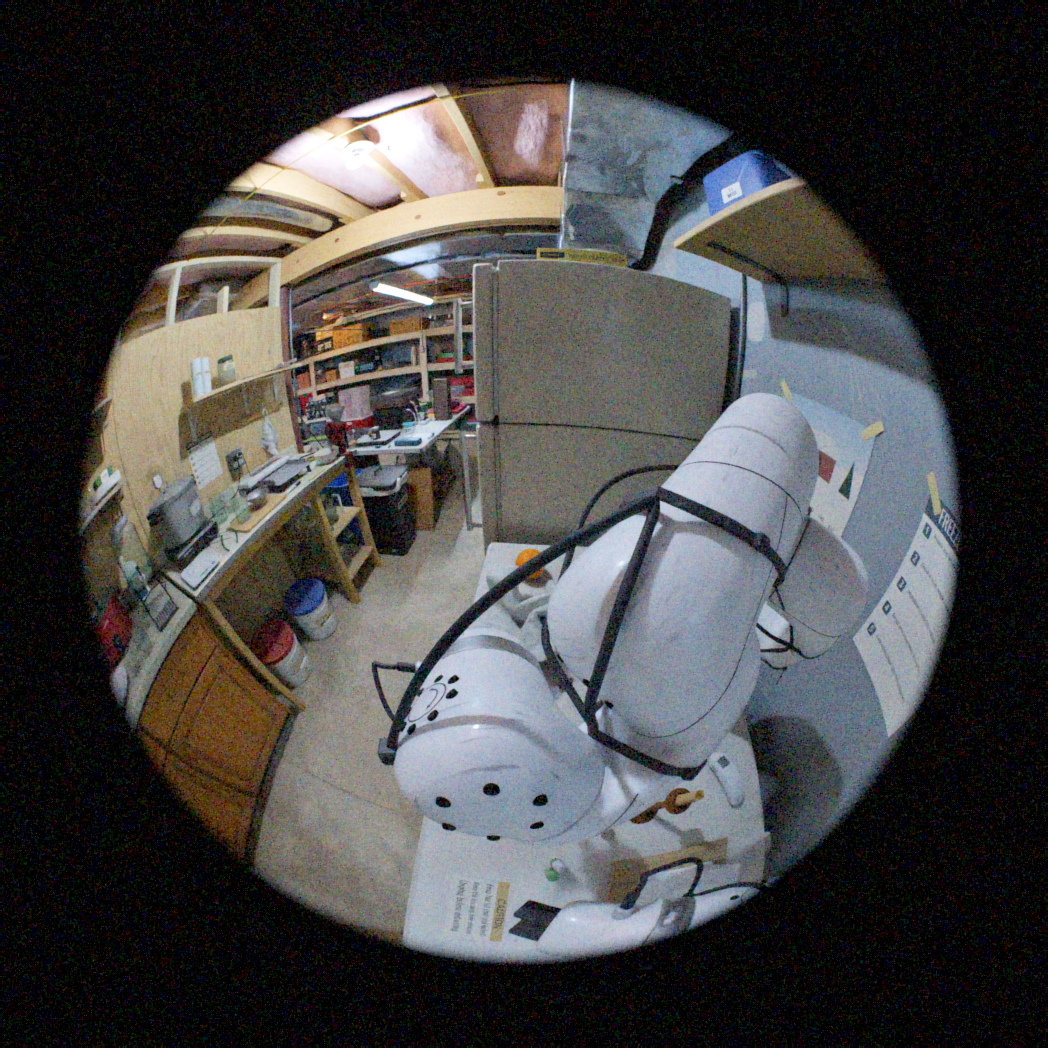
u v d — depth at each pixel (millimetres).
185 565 596
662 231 752
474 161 560
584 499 864
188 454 730
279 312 1103
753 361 505
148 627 310
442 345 3837
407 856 508
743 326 492
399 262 1372
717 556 86
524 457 811
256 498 923
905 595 108
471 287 3432
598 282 537
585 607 96
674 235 673
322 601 1399
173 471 641
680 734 88
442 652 86
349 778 780
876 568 187
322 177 348
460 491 3055
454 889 151
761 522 88
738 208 139
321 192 457
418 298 2154
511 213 877
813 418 337
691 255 623
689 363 615
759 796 208
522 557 729
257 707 703
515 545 879
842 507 280
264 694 772
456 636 87
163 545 585
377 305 3552
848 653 211
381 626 1590
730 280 479
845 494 271
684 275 727
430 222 901
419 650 1474
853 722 131
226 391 882
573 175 484
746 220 157
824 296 187
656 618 83
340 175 399
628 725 116
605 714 140
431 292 3514
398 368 3915
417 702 109
